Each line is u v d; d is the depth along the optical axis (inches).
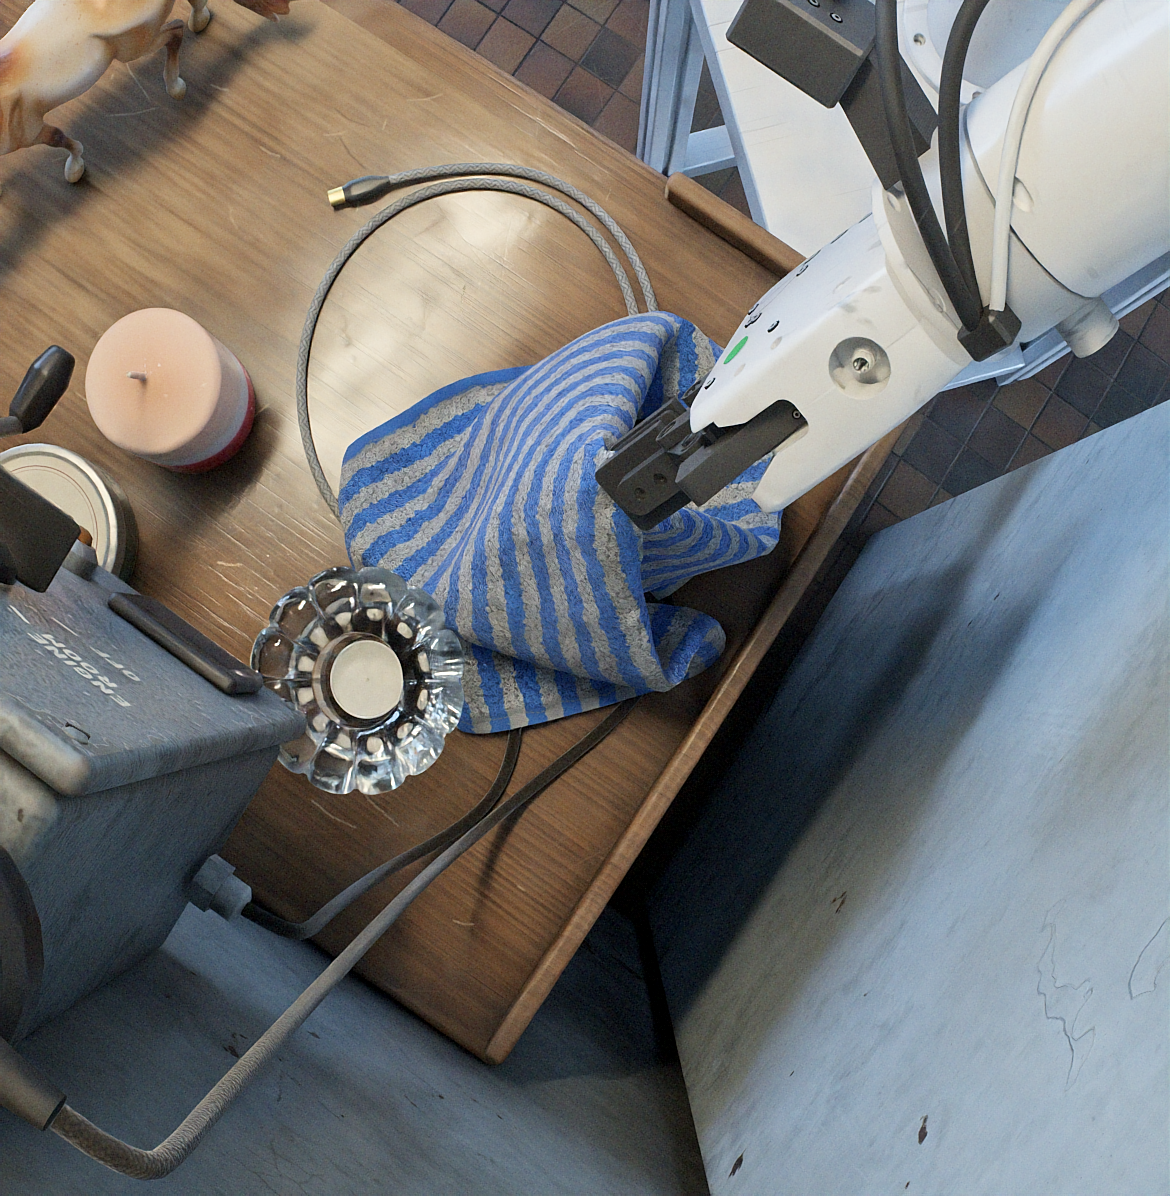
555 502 25.50
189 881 23.43
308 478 31.36
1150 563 26.12
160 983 23.73
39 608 18.48
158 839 19.16
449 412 31.23
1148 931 17.62
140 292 31.50
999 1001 20.85
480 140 31.61
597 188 31.57
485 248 31.53
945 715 34.22
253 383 31.43
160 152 31.60
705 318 31.48
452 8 67.66
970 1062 20.46
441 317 31.48
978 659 34.37
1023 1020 19.62
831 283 19.67
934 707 35.74
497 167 31.36
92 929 18.40
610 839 31.12
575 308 31.49
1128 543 28.15
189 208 31.56
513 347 31.46
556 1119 31.00
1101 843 20.78
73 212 31.56
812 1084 26.73
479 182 31.35
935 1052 21.99
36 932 12.97
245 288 31.50
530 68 67.56
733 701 30.32
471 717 30.69
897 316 18.83
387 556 29.82
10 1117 16.53
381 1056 27.65
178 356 27.84
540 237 31.54
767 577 31.30
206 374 27.97
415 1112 25.97
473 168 31.37
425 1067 28.73
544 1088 32.65
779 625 30.34
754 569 31.31
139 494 31.35
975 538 43.26
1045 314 18.70
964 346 18.62
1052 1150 16.47
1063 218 17.45
